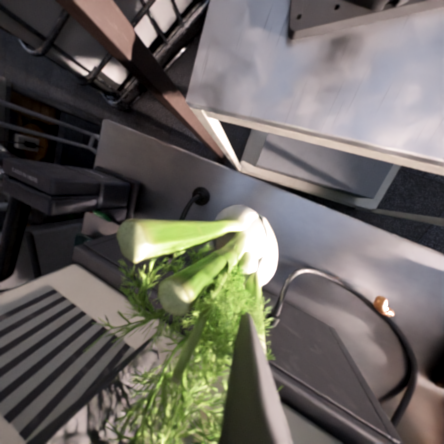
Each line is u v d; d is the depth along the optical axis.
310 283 0.195
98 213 0.212
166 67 1.092
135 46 0.258
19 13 0.616
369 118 0.166
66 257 0.988
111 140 0.248
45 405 0.071
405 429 0.189
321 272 0.185
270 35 0.179
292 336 0.151
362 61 0.161
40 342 0.089
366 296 0.180
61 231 0.963
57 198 0.146
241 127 1.029
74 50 0.789
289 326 0.162
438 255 0.157
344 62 0.165
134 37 0.251
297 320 0.175
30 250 0.825
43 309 0.104
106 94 1.135
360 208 0.802
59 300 0.113
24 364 0.080
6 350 0.082
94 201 0.183
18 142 0.798
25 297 0.107
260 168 0.884
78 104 1.373
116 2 0.720
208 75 0.204
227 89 0.200
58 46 0.749
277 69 0.182
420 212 0.841
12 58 1.514
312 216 0.184
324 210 0.180
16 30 0.655
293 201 0.187
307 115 0.180
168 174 0.228
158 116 1.180
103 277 0.145
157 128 1.196
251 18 0.182
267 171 0.883
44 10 0.639
